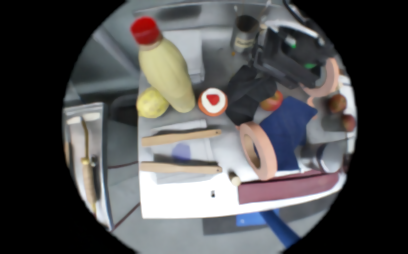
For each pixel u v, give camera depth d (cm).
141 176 33.9
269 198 32.3
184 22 38.7
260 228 112.0
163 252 107.4
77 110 34.0
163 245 108.8
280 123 36.0
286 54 16.8
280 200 33.2
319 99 37.8
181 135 31.2
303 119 36.2
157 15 34.8
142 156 34.8
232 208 32.9
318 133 36.2
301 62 15.9
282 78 19.6
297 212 114.1
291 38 14.8
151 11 33.0
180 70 18.2
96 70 58.9
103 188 29.0
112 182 62.3
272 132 35.7
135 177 118.8
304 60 15.3
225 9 34.9
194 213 32.6
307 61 15.2
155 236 110.2
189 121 35.1
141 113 31.4
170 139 30.6
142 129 35.9
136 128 93.8
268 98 30.5
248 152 32.4
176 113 36.7
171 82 18.7
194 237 110.8
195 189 33.6
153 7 32.1
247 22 34.8
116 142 69.8
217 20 38.9
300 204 115.3
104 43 34.3
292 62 16.1
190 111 36.8
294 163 31.2
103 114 32.1
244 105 34.8
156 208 32.7
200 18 37.7
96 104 32.3
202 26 41.0
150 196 33.2
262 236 111.0
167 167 29.5
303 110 36.2
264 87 28.3
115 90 84.8
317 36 11.2
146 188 33.5
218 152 35.1
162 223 112.5
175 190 33.5
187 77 21.9
